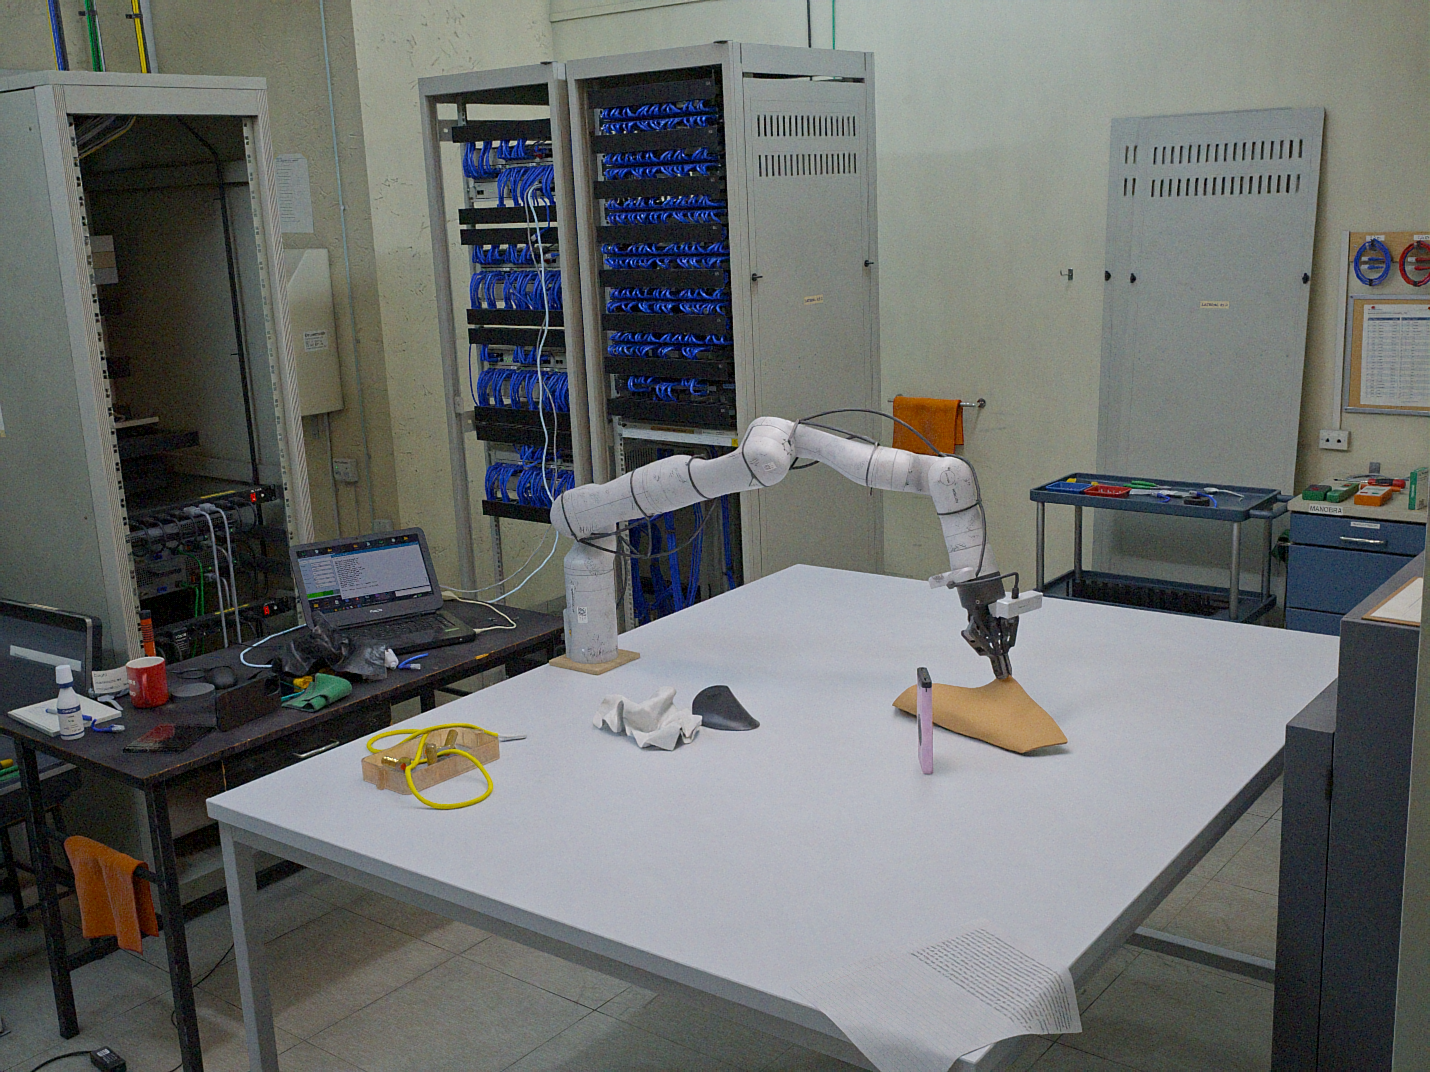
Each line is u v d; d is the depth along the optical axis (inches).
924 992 64.95
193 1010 117.99
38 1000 138.13
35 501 148.42
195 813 168.48
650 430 165.62
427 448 230.99
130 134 163.97
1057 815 82.28
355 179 218.50
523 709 103.12
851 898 73.83
